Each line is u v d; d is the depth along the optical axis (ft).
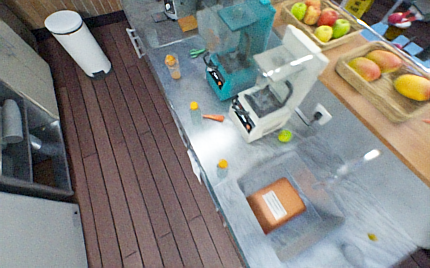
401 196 2.536
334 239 2.630
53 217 4.379
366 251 2.580
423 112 2.313
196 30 4.576
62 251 4.230
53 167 5.512
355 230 2.683
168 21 4.699
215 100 3.655
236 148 3.206
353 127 2.728
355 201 2.861
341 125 2.894
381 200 2.827
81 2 8.086
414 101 2.601
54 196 4.929
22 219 3.683
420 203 2.367
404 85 2.519
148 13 4.816
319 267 2.484
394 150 2.333
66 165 5.565
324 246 2.589
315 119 3.174
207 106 3.588
